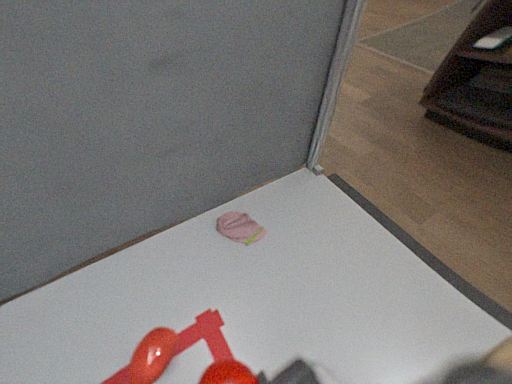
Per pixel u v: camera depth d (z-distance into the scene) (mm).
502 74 2101
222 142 449
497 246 1400
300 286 449
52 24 257
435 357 391
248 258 481
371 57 2920
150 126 364
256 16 348
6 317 419
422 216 1511
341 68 453
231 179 529
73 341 394
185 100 364
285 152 565
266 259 480
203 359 379
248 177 565
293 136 541
